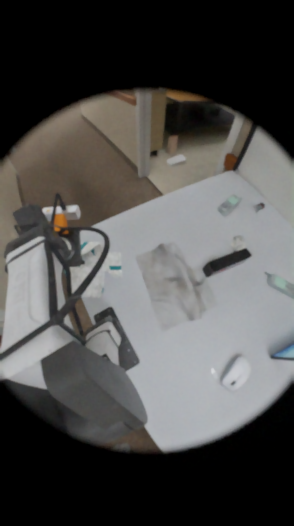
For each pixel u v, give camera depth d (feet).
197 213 2.253
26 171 6.978
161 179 6.602
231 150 2.667
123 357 1.532
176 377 1.496
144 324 1.685
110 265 1.906
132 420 0.375
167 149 7.220
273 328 1.664
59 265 0.754
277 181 2.099
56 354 0.311
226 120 7.828
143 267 1.915
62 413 0.389
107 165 6.962
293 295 1.734
